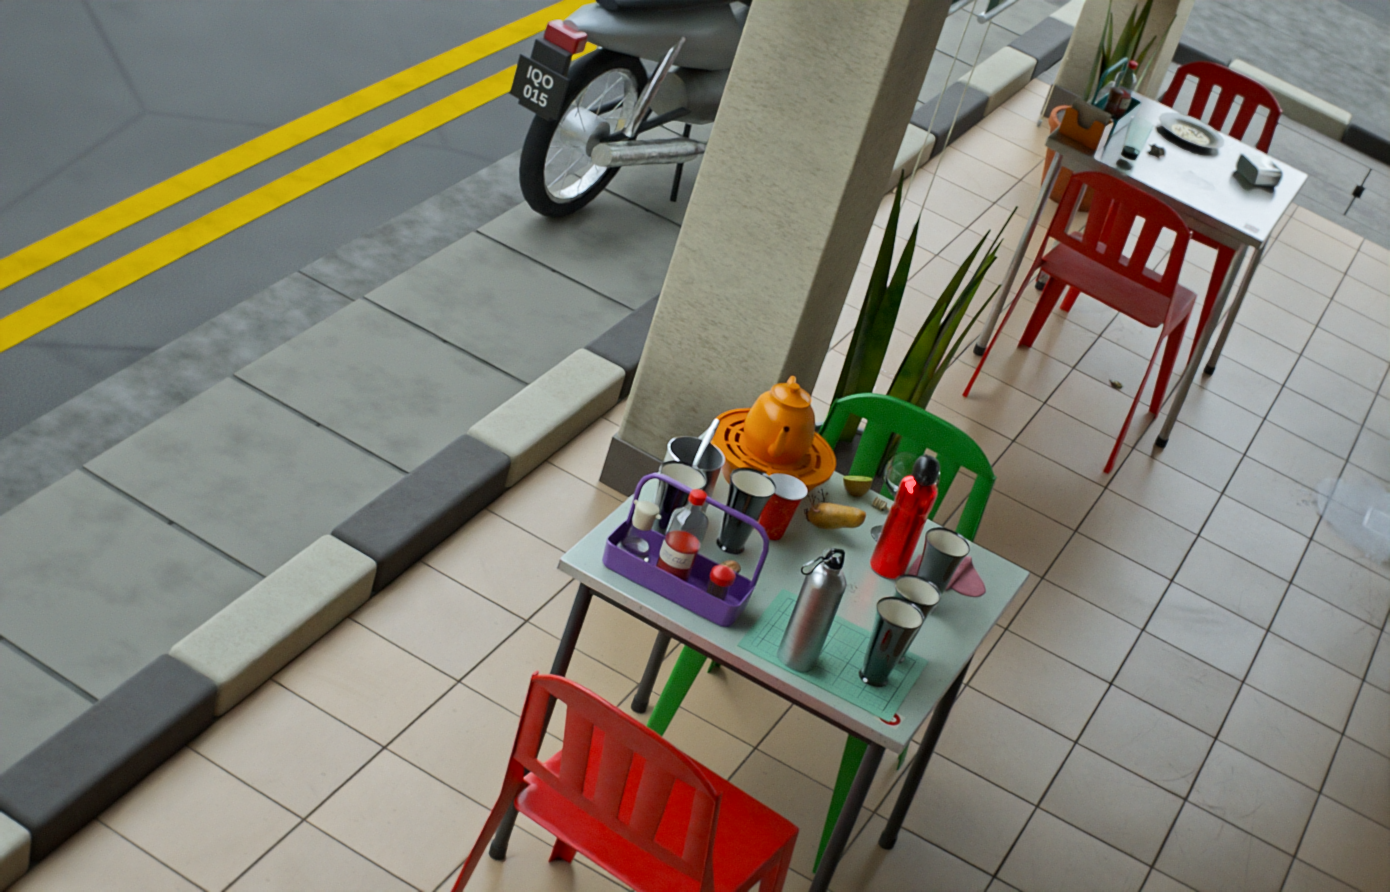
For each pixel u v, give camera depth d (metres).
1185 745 5.344
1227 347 7.322
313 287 5.976
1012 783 5.032
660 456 5.484
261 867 4.147
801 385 5.478
